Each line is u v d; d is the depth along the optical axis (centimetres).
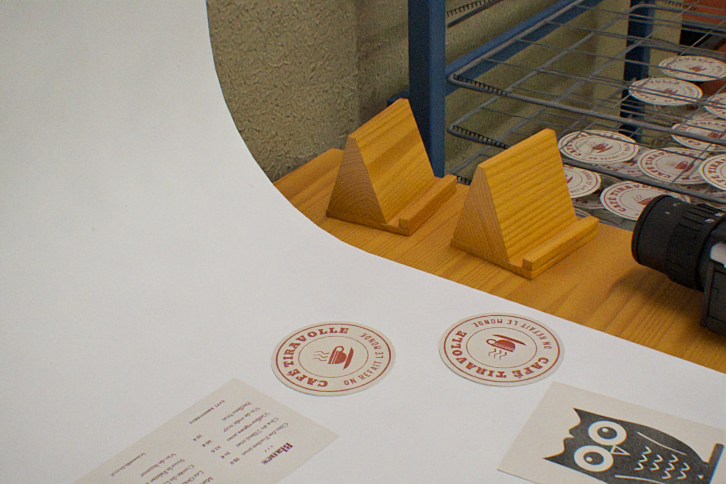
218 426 74.2
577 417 73.6
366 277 90.8
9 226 80.5
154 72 90.5
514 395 76.1
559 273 90.6
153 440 73.2
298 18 107.4
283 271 91.2
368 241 96.6
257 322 85.3
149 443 73.0
